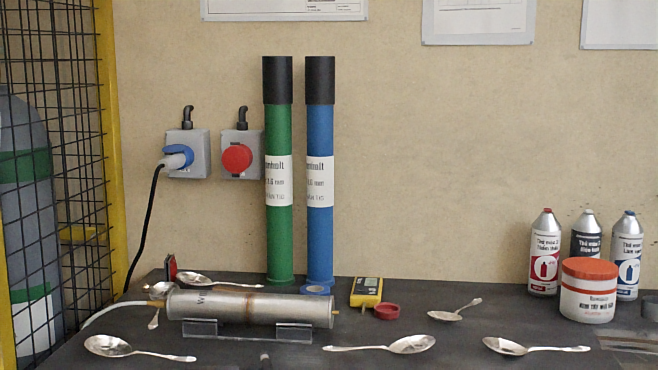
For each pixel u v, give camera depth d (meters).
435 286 1.586
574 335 1.313
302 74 1.592
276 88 1.491
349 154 1.617
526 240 1.605
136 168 1.693
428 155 1.593
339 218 1.652
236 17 1.580
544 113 1.539
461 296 1.522
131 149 1.685
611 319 1.381
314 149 1.512
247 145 1.582
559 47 1.506
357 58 1.568
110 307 1.349
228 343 1.275
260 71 1.603
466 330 1.336
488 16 1.507
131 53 1.634
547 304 1.474
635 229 1.460
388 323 1.370
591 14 1.479
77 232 1.663
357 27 1.553
